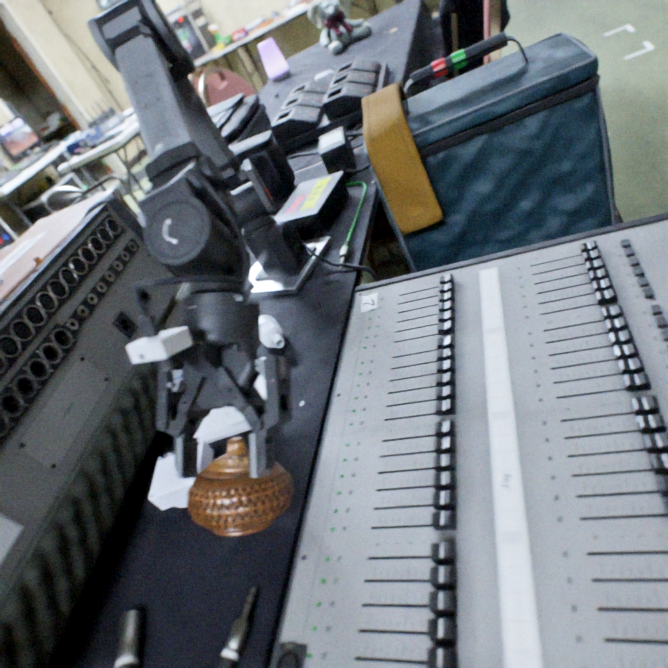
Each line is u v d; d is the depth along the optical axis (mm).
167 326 774
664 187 1820
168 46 660
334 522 478
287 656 402
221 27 5773
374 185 1021
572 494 408
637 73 2563
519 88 756
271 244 846
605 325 513
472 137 802
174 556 532
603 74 2723
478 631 363
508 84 772
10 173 4567
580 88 745
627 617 335
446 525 420
